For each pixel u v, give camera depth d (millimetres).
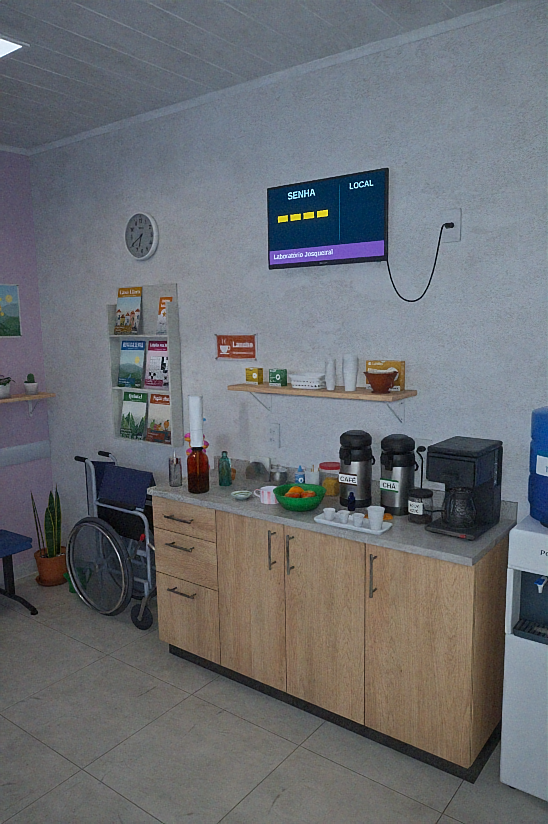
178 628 3121
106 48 2586
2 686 3017
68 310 4080
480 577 2202
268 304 3108
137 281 3652
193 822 2180
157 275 3547
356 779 2367
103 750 2554
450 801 2253
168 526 3065
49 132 3719
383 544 2317
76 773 2427
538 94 2262
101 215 3764
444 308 2575
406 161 2589
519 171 2334
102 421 4020
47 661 3231
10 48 2549
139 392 3752
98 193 3754
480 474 2248
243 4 2245
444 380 2615
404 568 2312
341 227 2741
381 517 2388
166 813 2222
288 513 2641
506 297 2422
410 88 2539
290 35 2499
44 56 2652
